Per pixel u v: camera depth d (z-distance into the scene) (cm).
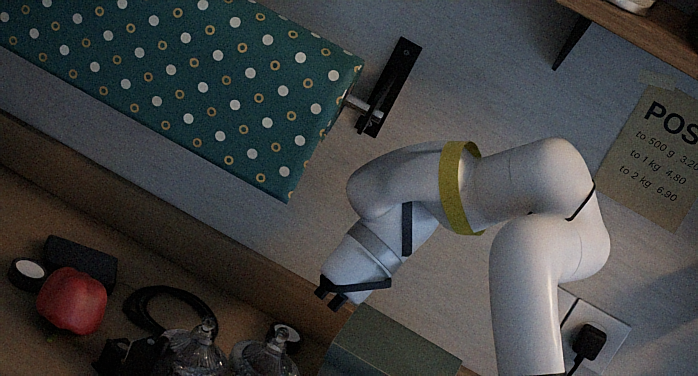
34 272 173.0
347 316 190.9
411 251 169.6
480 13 174.9
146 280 187.2
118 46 169.3
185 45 167.4
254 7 167.7
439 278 188.3
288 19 169.1
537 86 176.3
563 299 184.2
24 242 181.3
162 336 157.7
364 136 184.0
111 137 192.6
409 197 162.9
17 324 165.3
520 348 145.6
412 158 162.9
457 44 176.9
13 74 192.9
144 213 192.8
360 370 171.1
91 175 192.8
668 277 180.7
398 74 179.5
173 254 193.9
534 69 175.7
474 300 188.2
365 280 169.7
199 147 171.1
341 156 185.6
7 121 193.1
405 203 167.5
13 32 171.8
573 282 184.0
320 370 173.1
